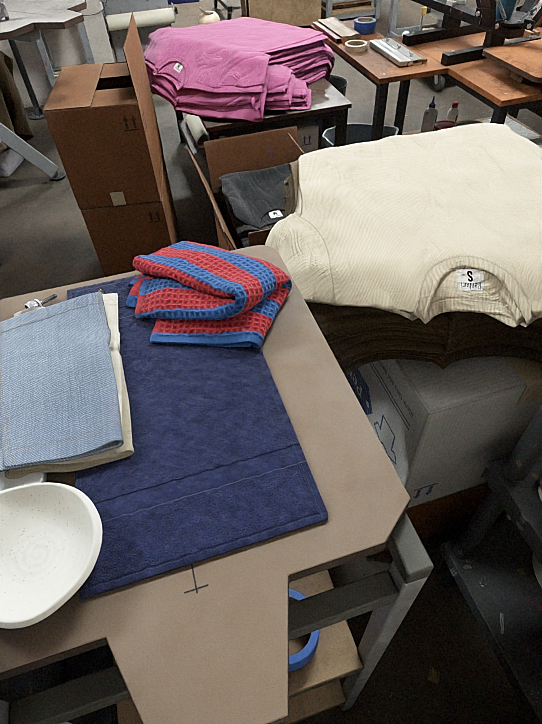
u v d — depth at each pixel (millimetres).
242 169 1830
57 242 2357
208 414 513
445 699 1106
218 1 4854
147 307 604
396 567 451
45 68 3081
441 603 1239
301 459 474
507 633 1035
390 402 909
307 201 877
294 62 2020
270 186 1736
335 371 551
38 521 431
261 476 463
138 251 2039
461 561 1136
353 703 1034
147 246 2028
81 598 397
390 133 2496
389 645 1181
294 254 815
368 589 462
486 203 831
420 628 1203
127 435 491
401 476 949
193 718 344
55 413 506
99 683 419
